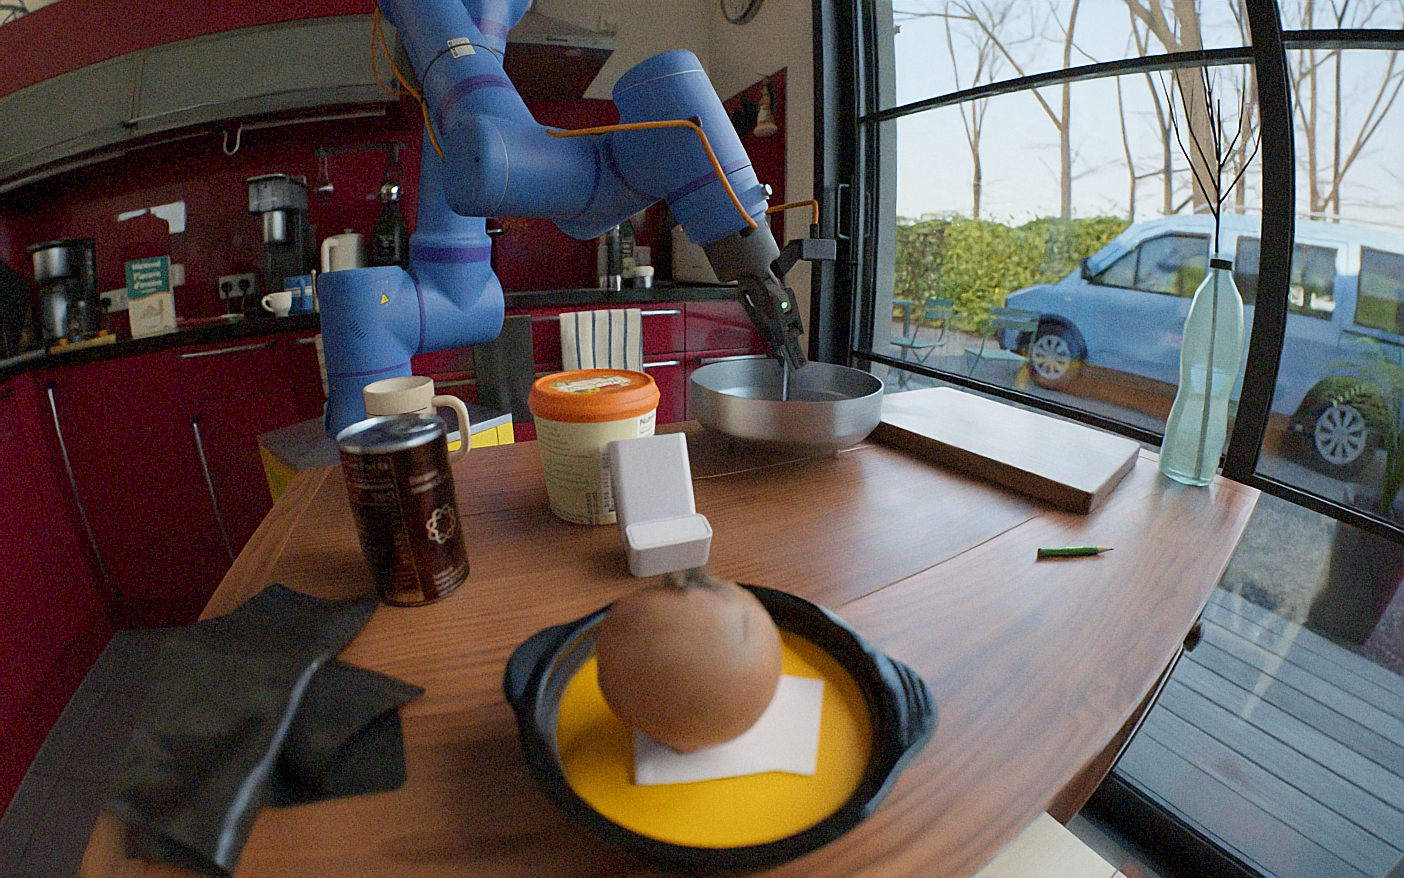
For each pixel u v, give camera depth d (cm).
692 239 51.6
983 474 50.5
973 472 51.6
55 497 69.1
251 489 102.1
